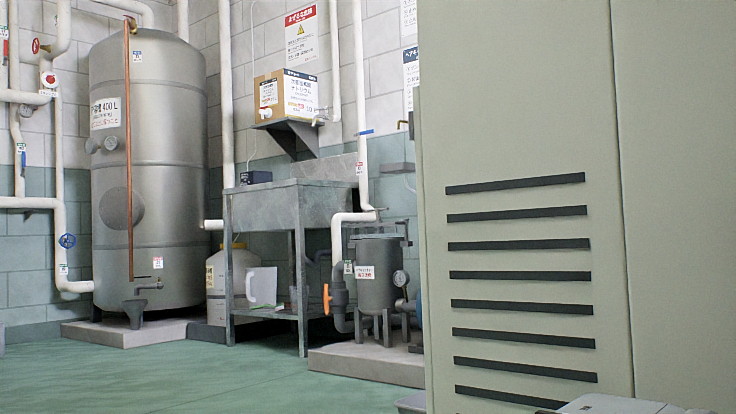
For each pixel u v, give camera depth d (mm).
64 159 3548
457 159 834
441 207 851
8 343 3256
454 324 834
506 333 778
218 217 3757
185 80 3373
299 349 2555
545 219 746
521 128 770
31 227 3387
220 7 3587
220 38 3583
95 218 3290
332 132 3090
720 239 619
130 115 3218
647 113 668
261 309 2868
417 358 2048
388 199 2834
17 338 3291
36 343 3265
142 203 3176
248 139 3562
